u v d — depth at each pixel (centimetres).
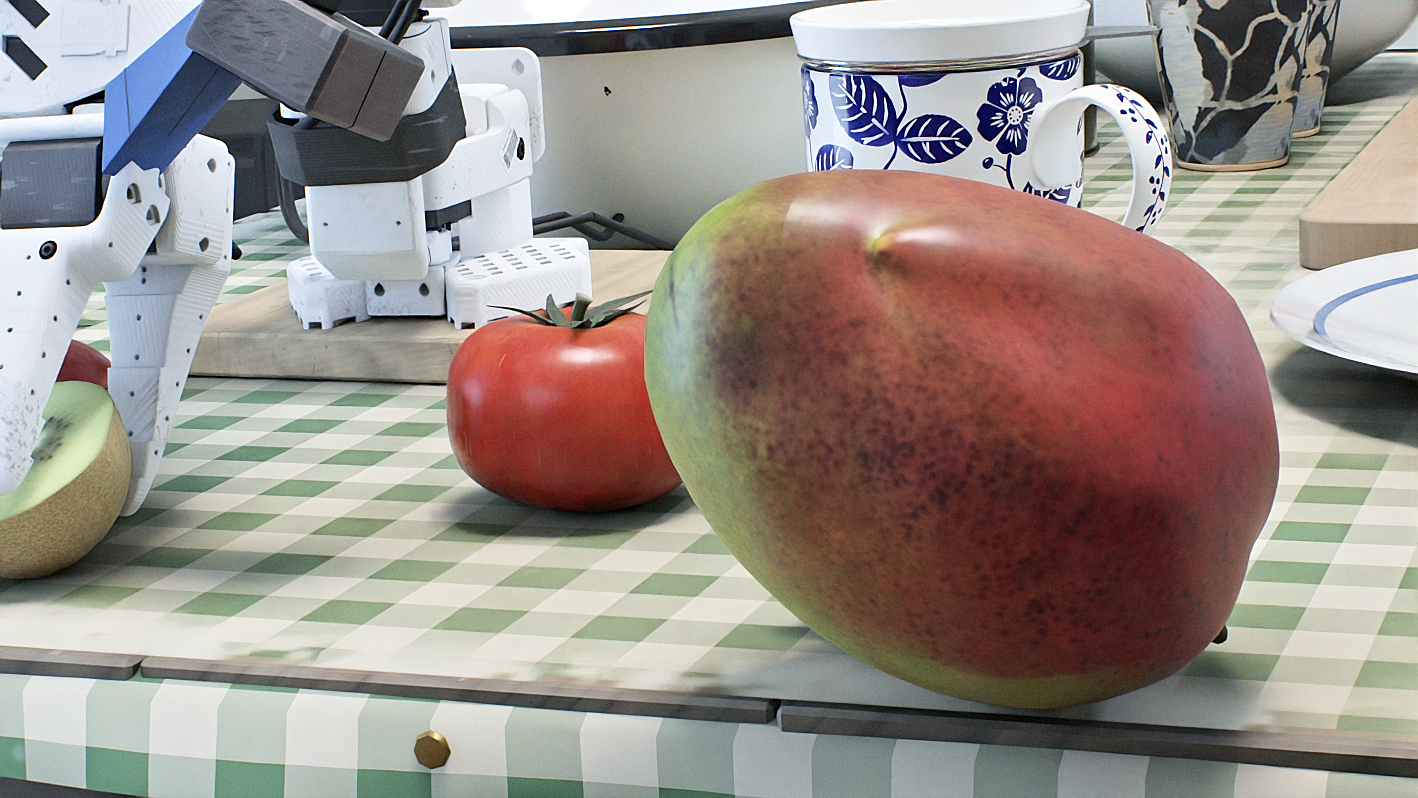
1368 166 115.9
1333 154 133.3
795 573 56.7
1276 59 128.0
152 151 72.0
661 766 61.6
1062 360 54.2
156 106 70.7
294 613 69.2
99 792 77.2
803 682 61.8
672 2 139.4
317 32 67.9
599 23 110.6
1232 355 56.0
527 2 139.5
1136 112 80.8
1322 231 104.4
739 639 65.1
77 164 72.1
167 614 69.7
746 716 61.2
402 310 96.7
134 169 71.8
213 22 69.1
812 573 56.3
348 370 95.3
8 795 78.3
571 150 113.9
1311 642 62.5
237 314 100.0
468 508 78.2
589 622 67.1
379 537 75.7
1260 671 60.8
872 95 82.5
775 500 55.7
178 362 76.3
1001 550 54.1
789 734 60.6
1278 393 86.1
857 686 61.3
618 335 75.2
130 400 75.8
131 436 75.6
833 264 54.9
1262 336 94.3
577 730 62.2
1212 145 129.5
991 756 58.8
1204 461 54.9
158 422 75.6
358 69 68.8
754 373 55.2
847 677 61.9
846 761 59.8
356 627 67.8
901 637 56.2
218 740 65.2
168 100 70.9
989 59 81.6
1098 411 53.9
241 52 68.7
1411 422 81.6
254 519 78.3
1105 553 54.0
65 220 72.1
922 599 55.2
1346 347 84.5
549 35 110.3
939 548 54.4
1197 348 55.3
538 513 77.2
